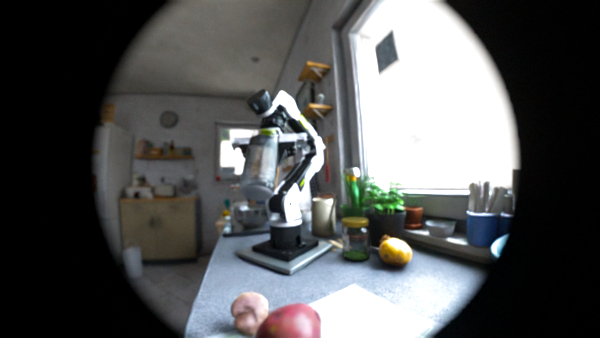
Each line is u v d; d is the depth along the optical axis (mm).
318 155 707
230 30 1640
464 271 338
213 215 2791
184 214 2338
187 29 1546
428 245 503
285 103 536
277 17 1536
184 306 1400
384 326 225
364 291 319
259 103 465
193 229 2354
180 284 1771
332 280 373
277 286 356
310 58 1418
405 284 331
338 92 1037
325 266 442
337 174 1026
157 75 2205
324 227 691
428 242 482
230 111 3032
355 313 261
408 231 552
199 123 2857
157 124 2647
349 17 993
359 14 876
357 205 696
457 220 487
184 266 2228
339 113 1024
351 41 978
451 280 316
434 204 541
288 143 431
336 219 993
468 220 385
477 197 398
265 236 720
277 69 2355
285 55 2083
